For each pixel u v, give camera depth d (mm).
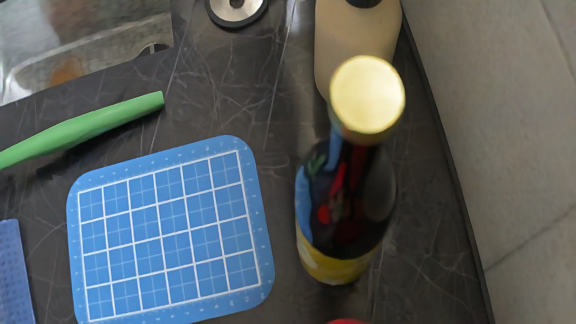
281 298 385
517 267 317
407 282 385
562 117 234
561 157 241
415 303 379
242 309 381
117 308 383
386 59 373
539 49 244
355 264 299
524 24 254
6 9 555
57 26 614
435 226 399
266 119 435
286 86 445
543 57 242
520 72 271
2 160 393
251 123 434
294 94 442
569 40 213
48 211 414
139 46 642
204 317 379
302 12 470
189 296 385
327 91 419
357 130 180
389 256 393
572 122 225
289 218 406
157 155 425
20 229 410
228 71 452
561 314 259
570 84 220
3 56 615
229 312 380
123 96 448
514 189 307
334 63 376
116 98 448
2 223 391
